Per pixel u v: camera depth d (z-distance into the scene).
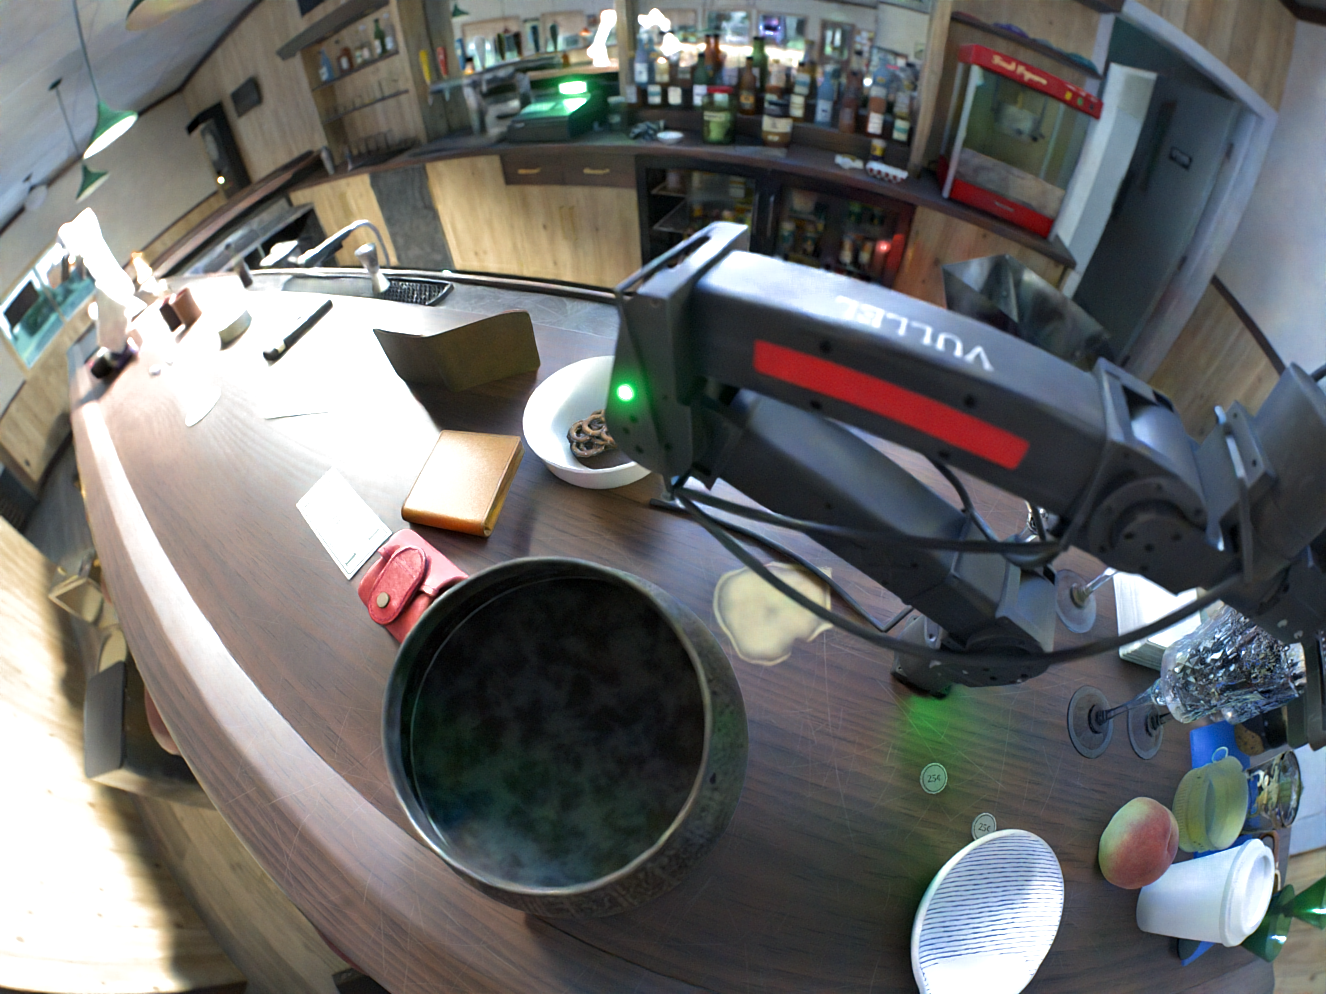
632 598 0.345
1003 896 0.213
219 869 0.854
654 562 0.401
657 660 0.338
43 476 2.142
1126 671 0.302
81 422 0.623
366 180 2.259
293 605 0.377
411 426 0.506
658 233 2.152
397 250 2.690
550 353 0.566
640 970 0.217
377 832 0.260
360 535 0.422
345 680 0.338
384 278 0.744
